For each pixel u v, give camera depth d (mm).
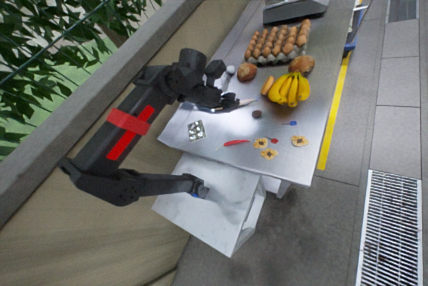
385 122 1173
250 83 707
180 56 309
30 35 789
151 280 945
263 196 1032
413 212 900
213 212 539
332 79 560
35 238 409
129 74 491
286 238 1033
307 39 670
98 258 588
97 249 574
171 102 290
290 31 709
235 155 545
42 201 401
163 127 690
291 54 661
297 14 807
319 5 744
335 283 857
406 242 841
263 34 765
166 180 360
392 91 1269
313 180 1149
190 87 301
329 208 1032
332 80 558
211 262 1117
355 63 1532
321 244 957
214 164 637
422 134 1055
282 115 559
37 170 369
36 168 367
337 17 722
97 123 461
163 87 260
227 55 899
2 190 333
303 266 937
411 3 1662
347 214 985
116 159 239
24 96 662
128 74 488
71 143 411
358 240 909
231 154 553
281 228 1071
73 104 447
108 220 581
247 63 714
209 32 782
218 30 841
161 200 640
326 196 1071
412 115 1133
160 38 549
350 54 1609
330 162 1169
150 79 245
